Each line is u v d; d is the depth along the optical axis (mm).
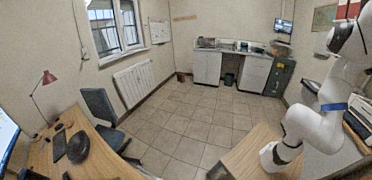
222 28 1807
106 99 614
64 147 291
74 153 288
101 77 1032
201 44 2106
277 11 1015
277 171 256
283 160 221
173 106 1734
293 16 865
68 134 390
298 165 224
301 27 751
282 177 224
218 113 1483
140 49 1522
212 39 1873
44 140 280
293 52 1108
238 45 1605
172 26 2256
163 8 1802
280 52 1418
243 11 1387
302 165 210
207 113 1512
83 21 609
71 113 588
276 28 1173
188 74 2882
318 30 422
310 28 562
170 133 1242
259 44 1570
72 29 534
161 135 1219
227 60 2167
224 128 1219
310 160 306
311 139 127
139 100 1651
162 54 2231
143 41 1665
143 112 1638
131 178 260
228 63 2195
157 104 1815
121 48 1302
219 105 1646
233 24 1648
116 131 756
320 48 446
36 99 324
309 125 142
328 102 98
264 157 332
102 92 576
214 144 1037
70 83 662
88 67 838
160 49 2116
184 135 1201
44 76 299
